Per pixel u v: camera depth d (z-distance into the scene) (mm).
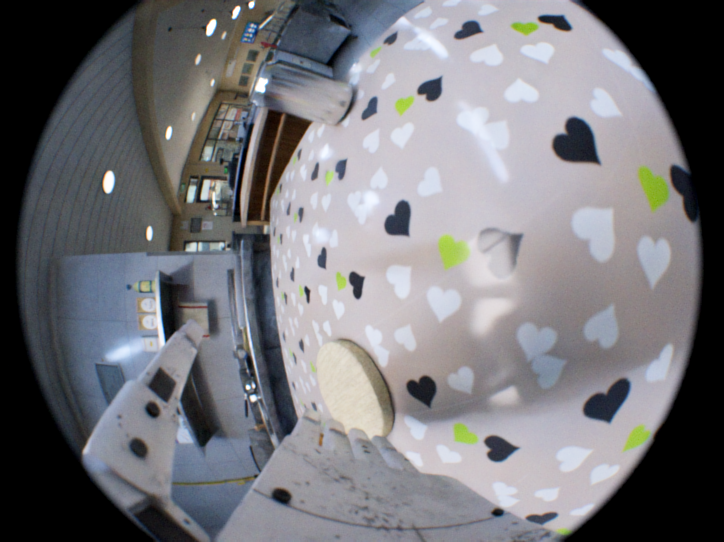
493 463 67
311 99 166
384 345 163
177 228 4108
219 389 975
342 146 213
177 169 3678
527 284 76
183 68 1519
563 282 60
